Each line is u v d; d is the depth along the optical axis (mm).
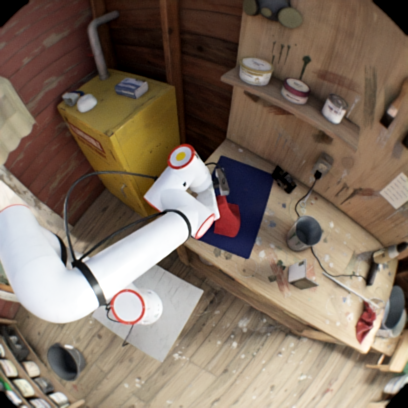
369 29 237
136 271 358
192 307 784
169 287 817
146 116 965
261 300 1380
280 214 913
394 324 739
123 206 1918
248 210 917
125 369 1307
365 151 601
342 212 918
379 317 674
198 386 1267
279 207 927
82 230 1812
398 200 601
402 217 629
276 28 461
